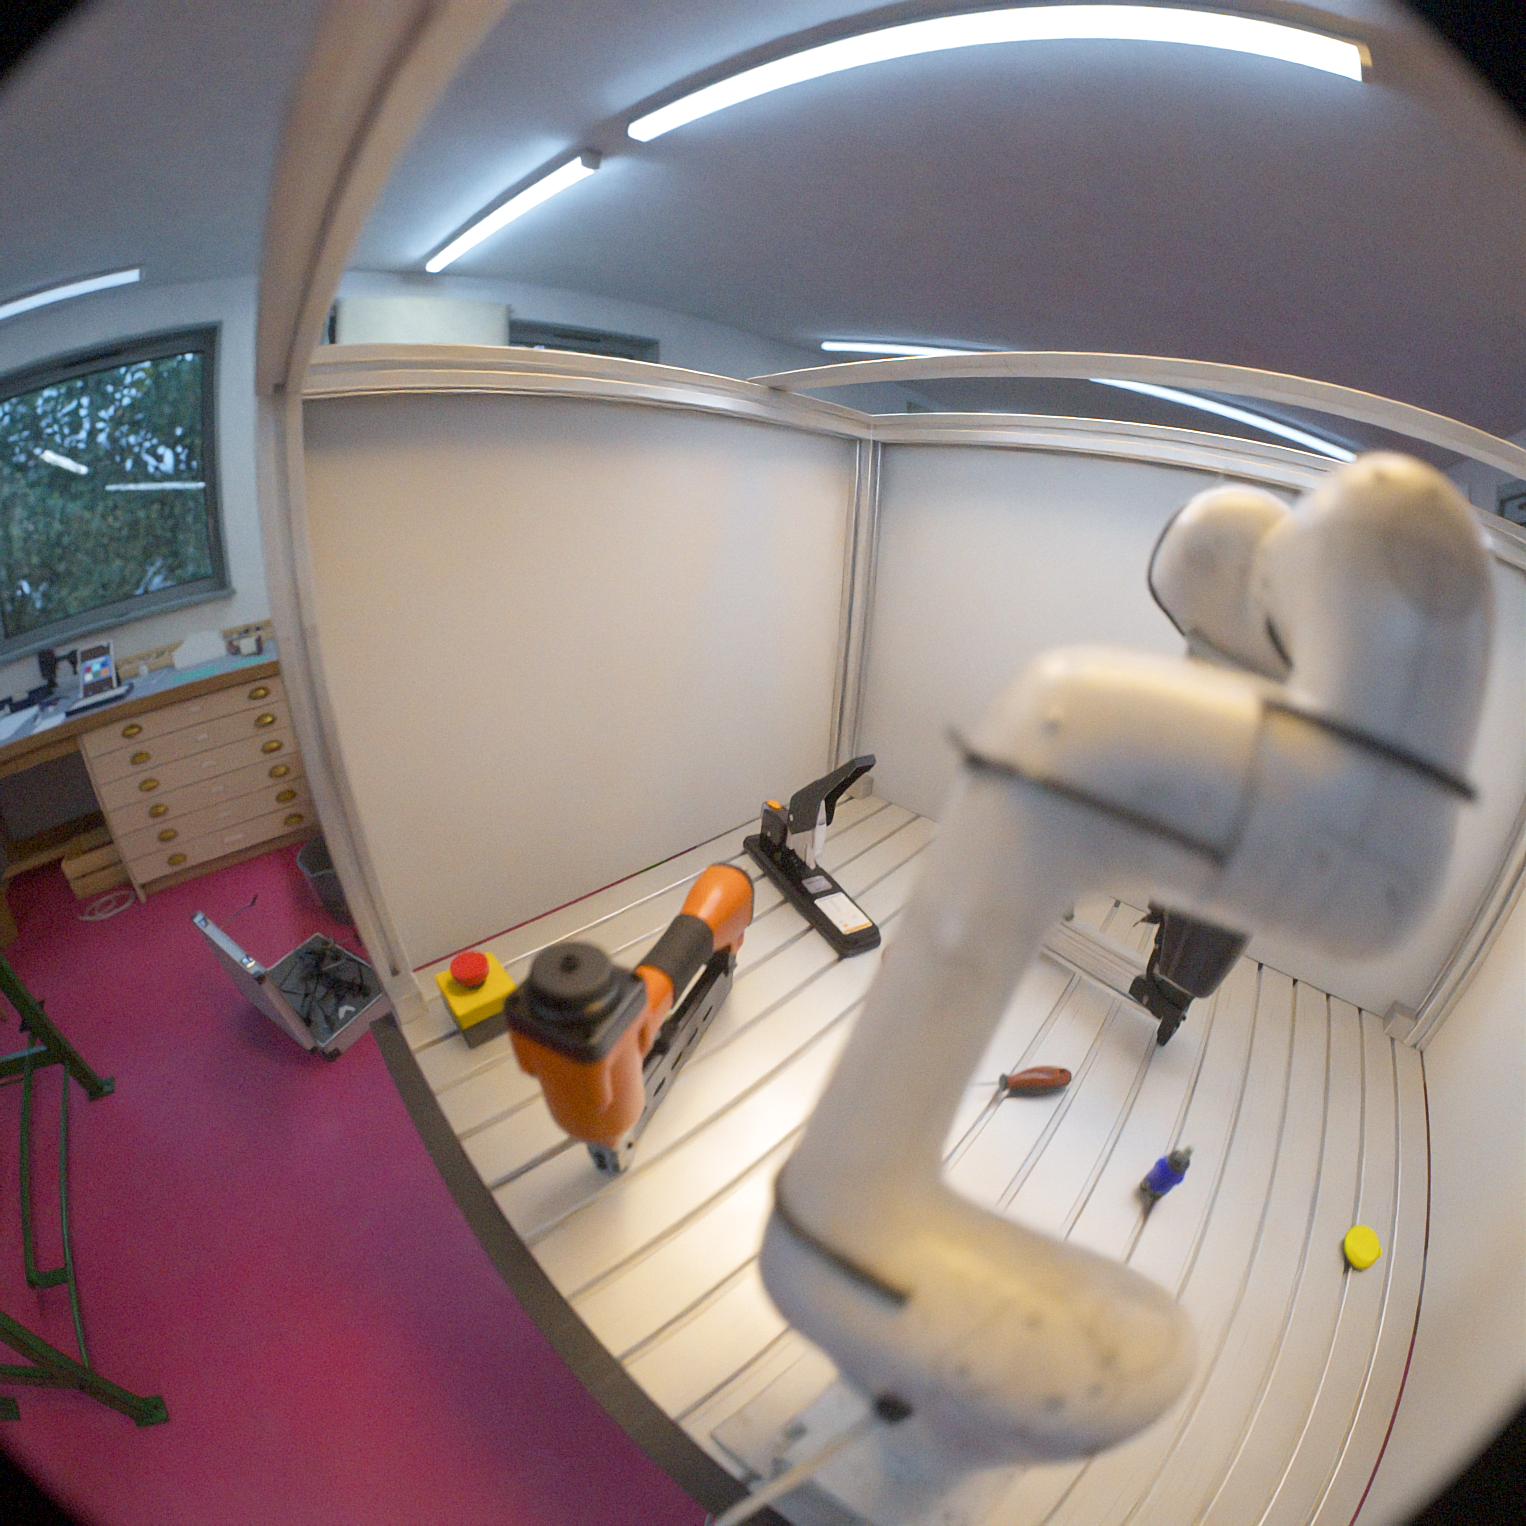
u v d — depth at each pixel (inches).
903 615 35.88
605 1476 19.73
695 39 25.41
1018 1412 3.62
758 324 153.98
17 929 50.74
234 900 72.20
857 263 85.44
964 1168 16.29
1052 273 65.80
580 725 26.68
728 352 164.85
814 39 24.36
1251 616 7.78
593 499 23.23
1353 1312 6.48
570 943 13.53
